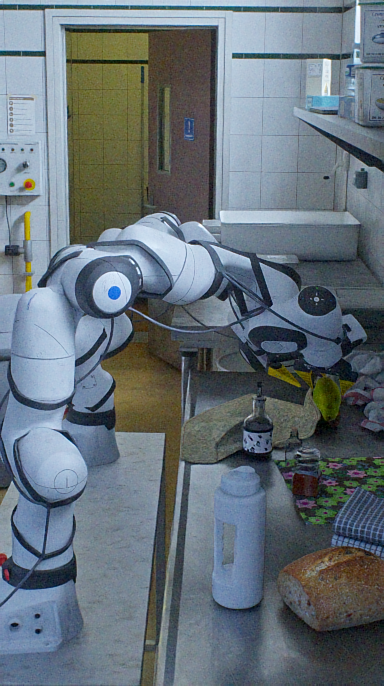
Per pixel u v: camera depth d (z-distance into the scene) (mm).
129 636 1837
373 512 1974
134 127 8212
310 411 2660
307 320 1861
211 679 1538
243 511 1685
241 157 5538
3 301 4436
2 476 4472
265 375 3116
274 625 1692
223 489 1705
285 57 5395
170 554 1925
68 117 7378
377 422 2583
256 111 5472
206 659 1591
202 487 2259
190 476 2320
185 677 1543
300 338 1893
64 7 5365
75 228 8439
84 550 2169
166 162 8276
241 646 1628
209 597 1781
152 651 3241
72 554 1831
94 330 2563
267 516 2113
